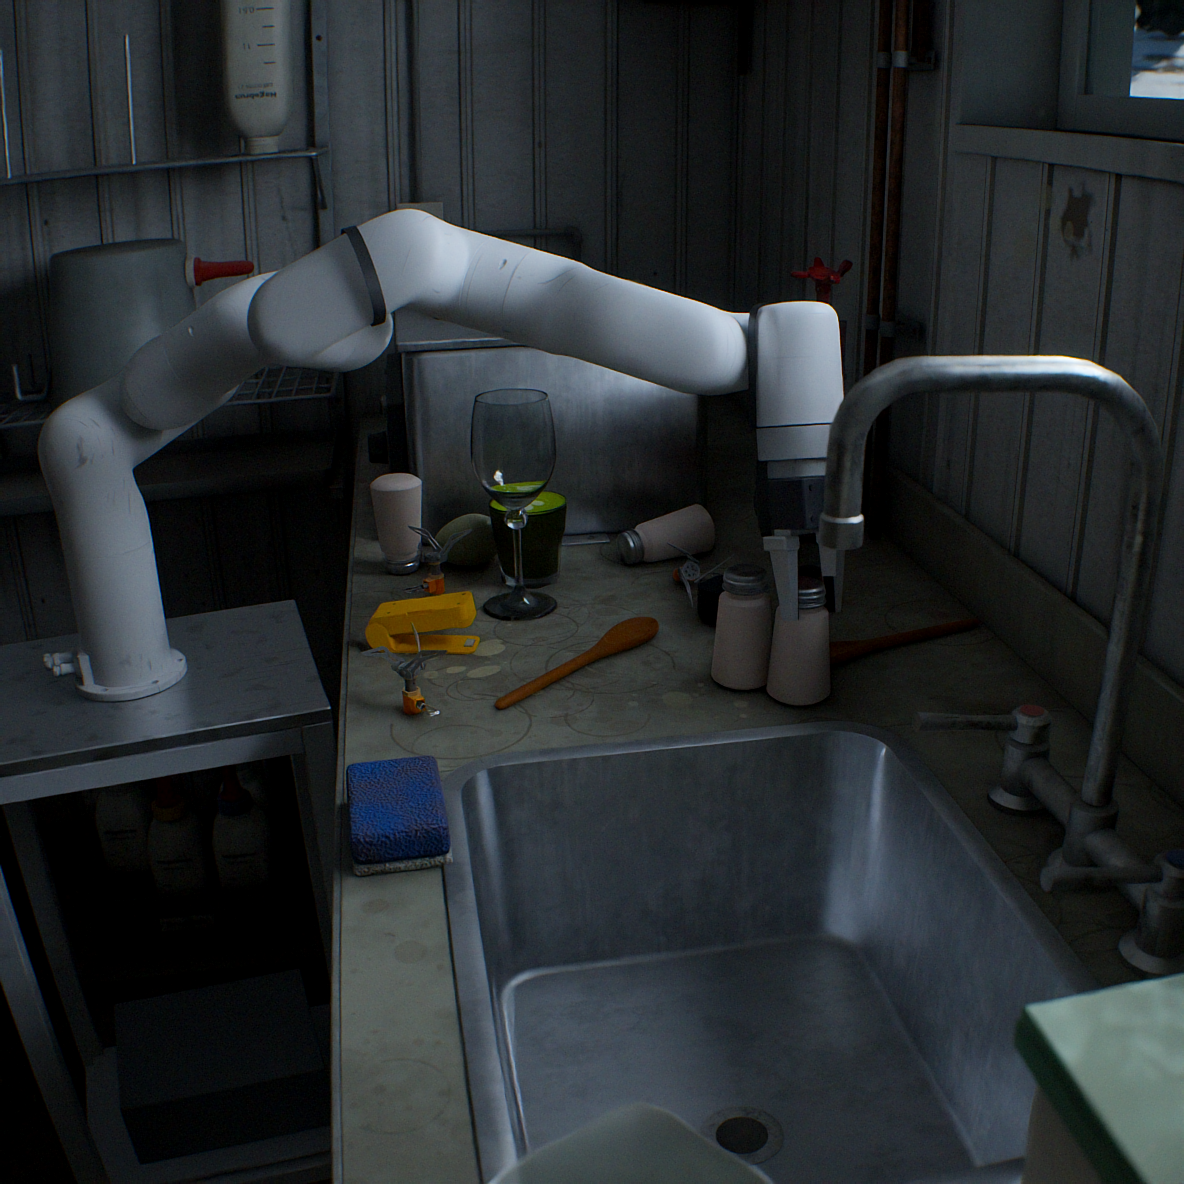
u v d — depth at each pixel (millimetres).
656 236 2103
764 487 1061
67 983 1534
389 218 1000
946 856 940
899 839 1029
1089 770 843
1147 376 986
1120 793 985
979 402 1298
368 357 1128
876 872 1081
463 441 1433
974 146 1209
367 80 1873
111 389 1189
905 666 1197
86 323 1673
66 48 1721
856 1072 979
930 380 685
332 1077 680
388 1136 639
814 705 1119
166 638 1286
